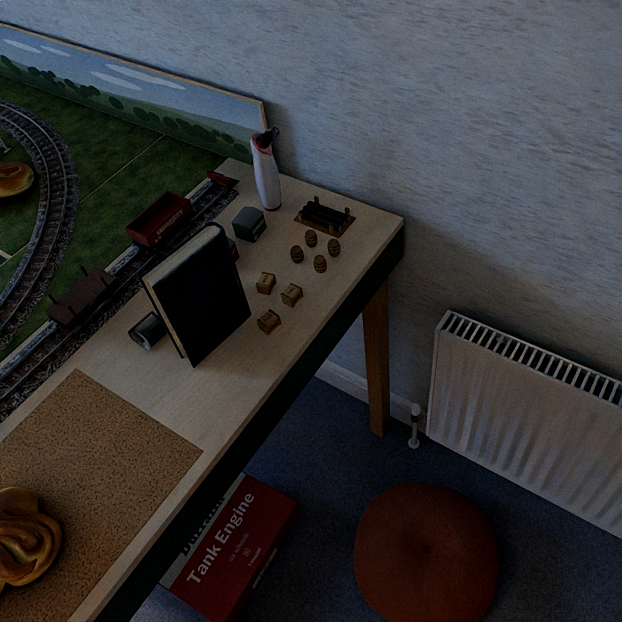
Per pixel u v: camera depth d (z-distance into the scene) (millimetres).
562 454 1237
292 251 1021
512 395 1180
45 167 1287
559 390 1080
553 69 752
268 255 1061
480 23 764
